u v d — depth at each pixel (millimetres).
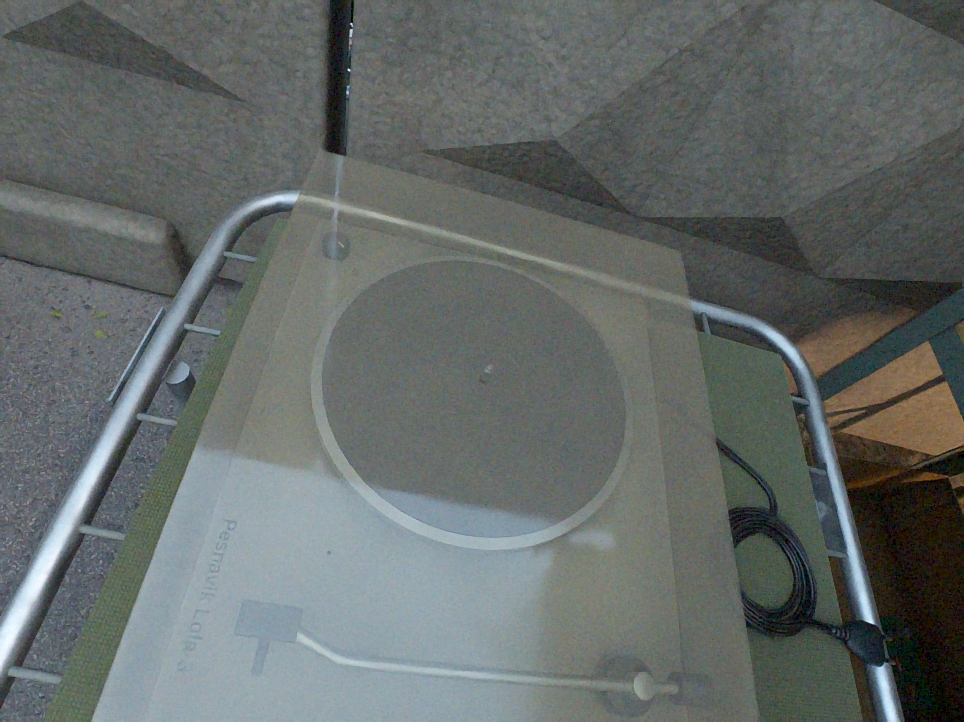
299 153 639
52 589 297
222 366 393
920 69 468
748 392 530
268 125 609
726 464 474
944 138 515
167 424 364
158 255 771
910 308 743
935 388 904
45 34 524
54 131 641
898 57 462
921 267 650
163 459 347
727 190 596
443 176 647
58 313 798
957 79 471
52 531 307
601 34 470
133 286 844
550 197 657
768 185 574
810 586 421
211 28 509
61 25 507
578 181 616
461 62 517
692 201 622
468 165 629
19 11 503
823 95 494
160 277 815
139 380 370
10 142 662
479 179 645
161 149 652
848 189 568
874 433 1064
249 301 429
